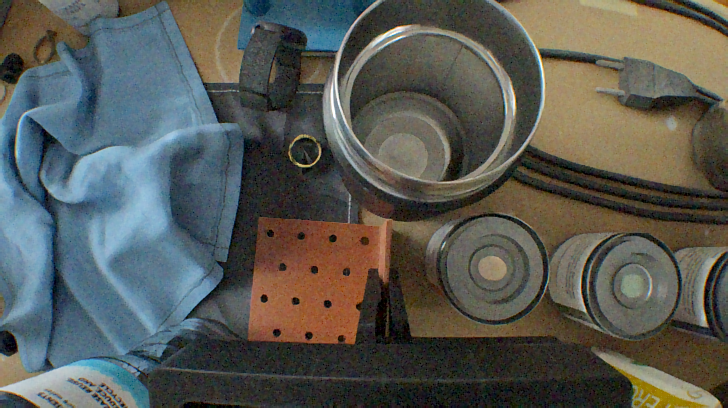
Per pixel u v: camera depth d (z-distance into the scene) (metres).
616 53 0.238
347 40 0.119
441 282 0.182
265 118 0.245
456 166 0.218
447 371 0.074
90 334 0.233
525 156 0.234
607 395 0.068
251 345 0.089
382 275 0.158
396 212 0.156
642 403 0.150
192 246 0.216
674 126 0.231
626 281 0.179
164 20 0.256
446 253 0.185
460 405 0.070
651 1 0.236
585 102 0.236
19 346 0.220
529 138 0.113
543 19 0.243
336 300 0.228
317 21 0.238
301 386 0.072
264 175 0.241
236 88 0.247
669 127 0.231
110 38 0.241
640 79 0.221
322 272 0.230
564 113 0.236
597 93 0.236
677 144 0.230
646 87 0.220
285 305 0.229
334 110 0.126
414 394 0.071
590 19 0.241
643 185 0.224
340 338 0.228
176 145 0.205
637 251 0.176
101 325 0.221
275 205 0.238
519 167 0.234
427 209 0.134
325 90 0.139
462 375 0.072
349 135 0.116
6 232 0.224
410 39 0.160
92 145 0.231
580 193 0.225
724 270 0.173
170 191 0.221
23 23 0.265
